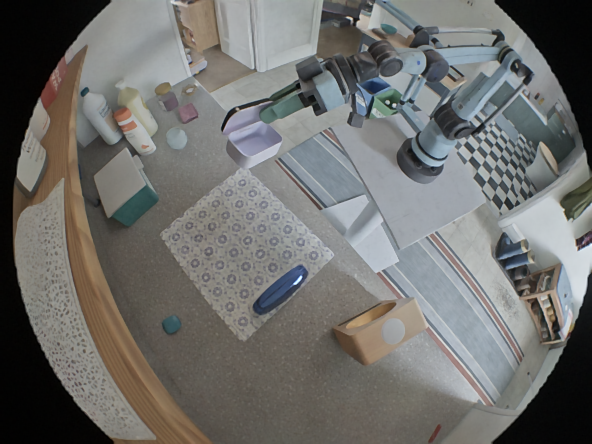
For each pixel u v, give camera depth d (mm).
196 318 505
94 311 119
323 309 539
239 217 607
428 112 1739
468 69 1176
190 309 511
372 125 735
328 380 474
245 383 457
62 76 229
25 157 102
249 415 425
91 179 619
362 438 411
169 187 628
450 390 461
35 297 84
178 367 452
